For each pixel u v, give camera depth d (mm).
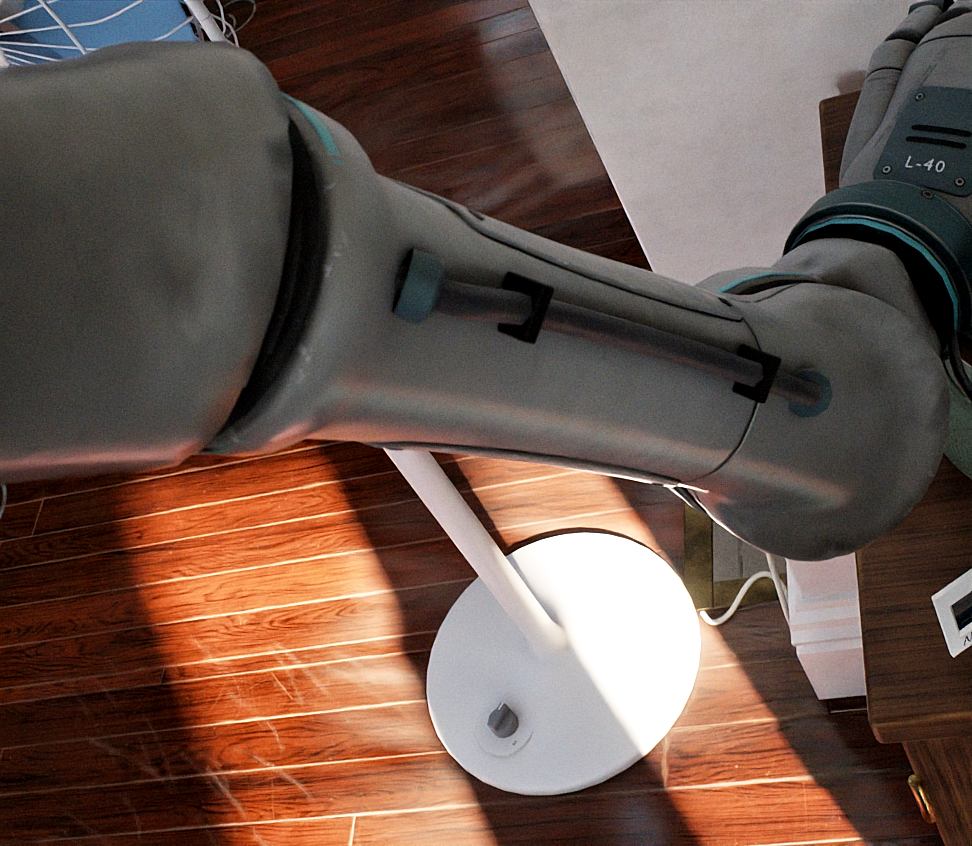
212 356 237
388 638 1785
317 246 247
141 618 1977
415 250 263
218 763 1776
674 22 890
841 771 1454
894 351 412
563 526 1779
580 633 1631
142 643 1948
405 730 1694
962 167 475
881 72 519
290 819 1686
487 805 1593
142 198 226
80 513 2158
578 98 943
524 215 2155
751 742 1512
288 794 1707
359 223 253
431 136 2365
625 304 325
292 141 253
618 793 1538
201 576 1979
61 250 218
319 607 1860
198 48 248
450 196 2252
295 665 1819
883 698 645
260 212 236
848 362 400
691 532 1697
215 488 2072
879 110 512
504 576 1512
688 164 979
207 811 1740
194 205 232
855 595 1377
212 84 239
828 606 1389
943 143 481
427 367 276
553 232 2107
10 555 2165
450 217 284
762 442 375
